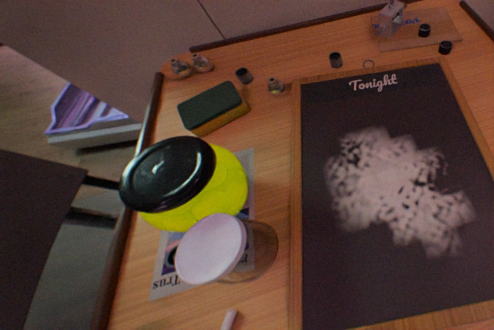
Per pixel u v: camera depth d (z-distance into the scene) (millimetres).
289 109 403
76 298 902
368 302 248
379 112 379
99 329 249
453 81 403
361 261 269
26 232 411
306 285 259
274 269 277
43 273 954
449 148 339
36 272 406
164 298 267
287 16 598
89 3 459
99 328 249
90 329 247
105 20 489
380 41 479
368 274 262
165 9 505
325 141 355
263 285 269
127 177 221
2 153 404
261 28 603
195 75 459
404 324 235
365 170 326
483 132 361
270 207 316
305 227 291
